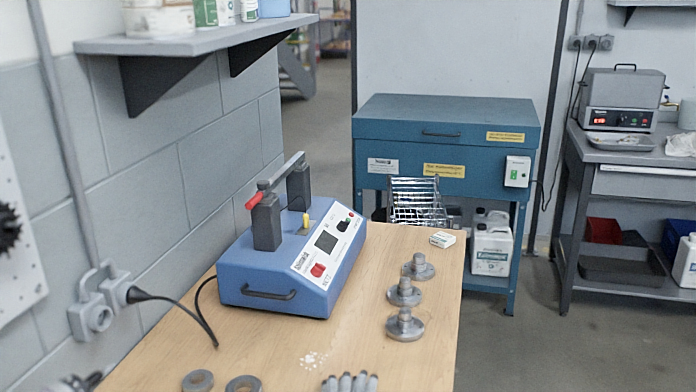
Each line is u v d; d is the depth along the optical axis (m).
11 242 0.763
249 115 1.672
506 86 2.893
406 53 2.958
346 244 1.414
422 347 1.147
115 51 0.909
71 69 0.931
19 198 0.824
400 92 3.052
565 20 2.699
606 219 2.992
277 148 1.934
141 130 1.140
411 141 2.416
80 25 0.944
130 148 1.109
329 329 1.210
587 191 2.370
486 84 2.915
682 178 2.248
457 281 1.391
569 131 2.681
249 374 1.077
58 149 0.917
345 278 1.371
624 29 2.646
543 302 2.762
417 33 2.902
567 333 2.522
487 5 2.760
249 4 1.241
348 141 5.492
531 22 2.739
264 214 1.239
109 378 1.072
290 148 5.298
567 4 2.669
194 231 1.396
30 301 0.861
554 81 2.825
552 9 2.691
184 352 1.143
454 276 1.414
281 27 1.241
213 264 1.517
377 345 1.155
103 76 1.012
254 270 1.220
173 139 1.264
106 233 1.057
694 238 2.474
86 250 0.989
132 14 0.916
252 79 1.673
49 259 0.918
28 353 0.890
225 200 1.562
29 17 0.837
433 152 2.415
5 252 0.776
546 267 3.089
